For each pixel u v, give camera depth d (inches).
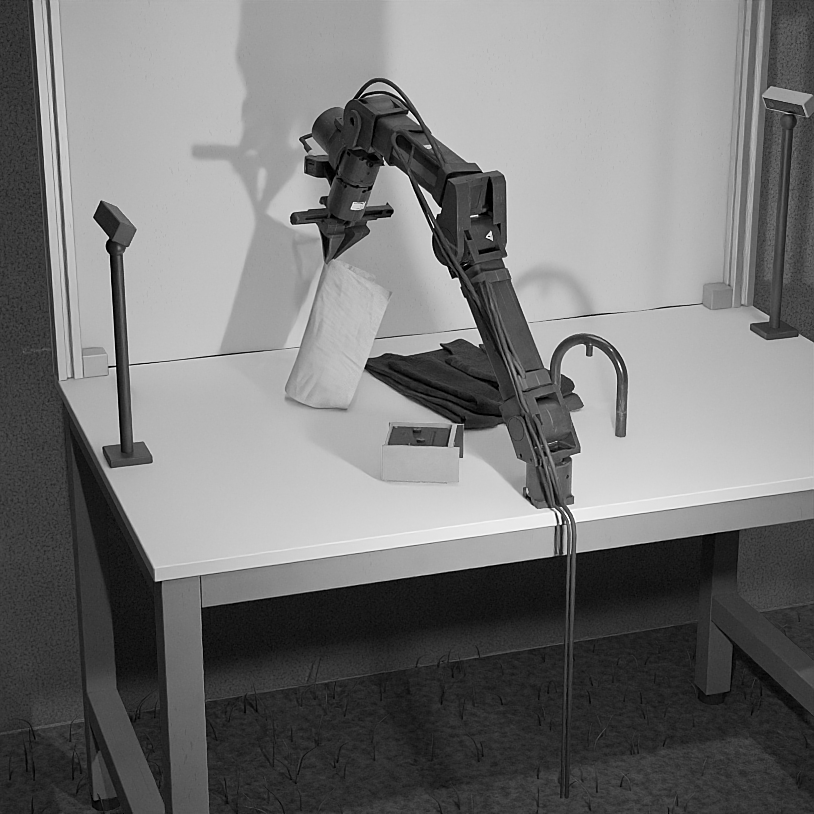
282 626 146.48
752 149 132.60
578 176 130.72
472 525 101.75
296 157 124.04
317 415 116.50
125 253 122.67
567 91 128.40
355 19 122.27
